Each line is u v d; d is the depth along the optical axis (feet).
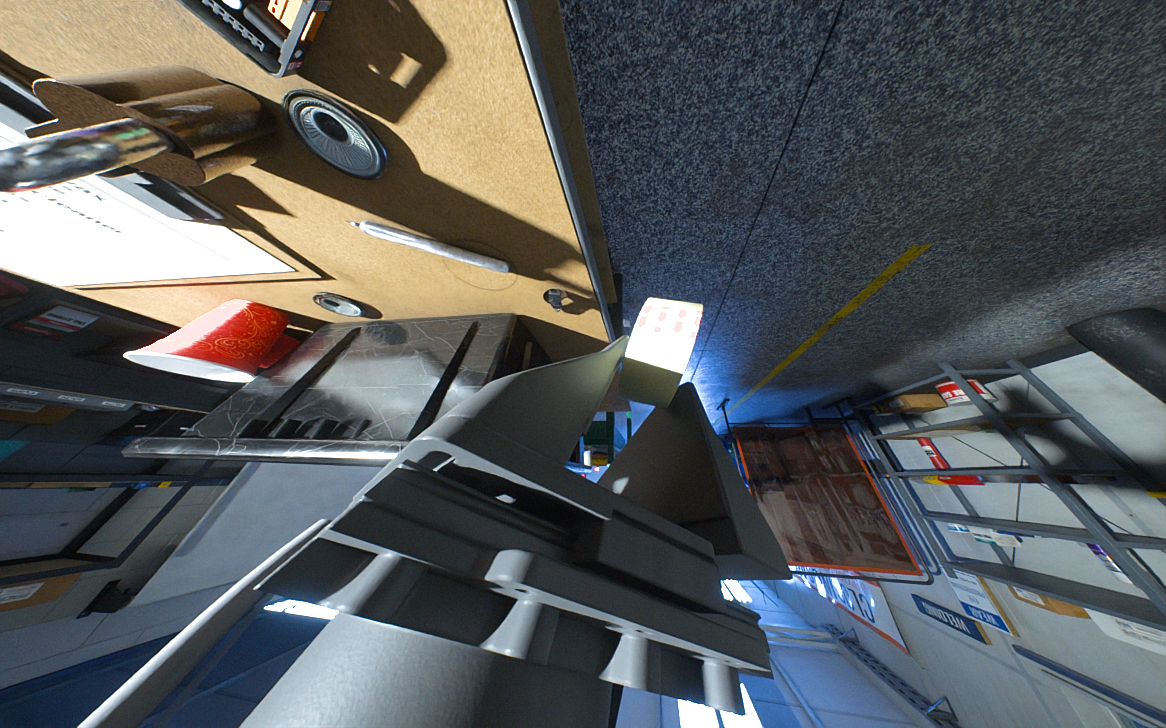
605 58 1.708
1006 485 5.817
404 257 0.765
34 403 4.247
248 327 0.947
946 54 1.649
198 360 0.818
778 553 0.202
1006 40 1.591
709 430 0.291
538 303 0.951
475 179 0.556
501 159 0.519
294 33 0.351
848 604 10.690
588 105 1.927
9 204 0.628
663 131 2.058
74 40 0.389
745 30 1.585
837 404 8.653
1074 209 2.530
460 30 0.369
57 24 0.375
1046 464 5.208
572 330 1.121
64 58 0.406
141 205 0.620
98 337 5.032
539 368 0.175
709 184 2.416
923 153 2.142
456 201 0.602
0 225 0.686
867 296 3.783
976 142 2.063
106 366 5.089
